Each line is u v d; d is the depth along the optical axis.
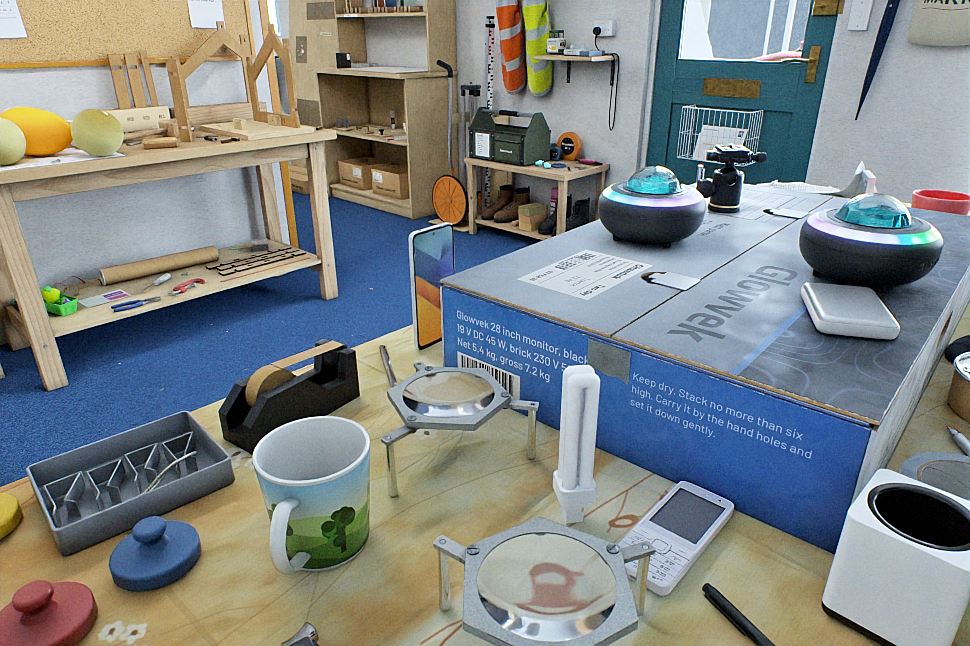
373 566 0.541
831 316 0.630
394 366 0.860
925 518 0.484
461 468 0.661
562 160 3.724
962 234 0.938
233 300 3.021
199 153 2.360
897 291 0.736
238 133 2.544
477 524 0.586
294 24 5.221
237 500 0.616
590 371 0.535
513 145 3.540
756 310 0.688
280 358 2.490
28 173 2.003
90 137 2.101
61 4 2.426
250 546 0.562
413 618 0.493
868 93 2.688
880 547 0.445
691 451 0.614
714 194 1.048
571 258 0.844
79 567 0.540
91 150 2.132
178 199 2.944
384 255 3.616
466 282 0.765
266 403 0.674
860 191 1.636
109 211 2.751
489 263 0.826
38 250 2.603
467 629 0.404
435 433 0.718
